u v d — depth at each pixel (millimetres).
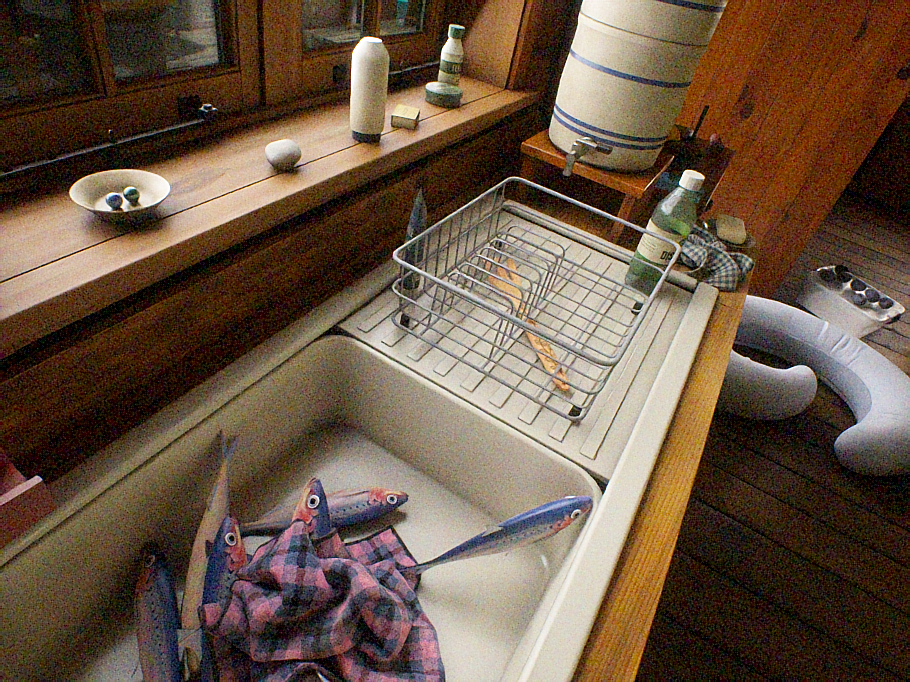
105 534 529
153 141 648
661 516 595
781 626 1456
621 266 999
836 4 2070
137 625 546
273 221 622
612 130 940
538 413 681
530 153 1036
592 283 930
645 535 573
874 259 3462
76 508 482
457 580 682
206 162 653
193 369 640
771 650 1401
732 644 1397
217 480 601
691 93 2476
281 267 721
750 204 2593
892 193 4215
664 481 634
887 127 4190
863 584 1598
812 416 2154
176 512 616
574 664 448
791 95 2293
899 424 1862
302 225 732
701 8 815
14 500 262
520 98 1077
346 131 798
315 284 803
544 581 699
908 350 2670
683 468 654
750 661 1370
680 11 813
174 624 540
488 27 1060
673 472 646
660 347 830
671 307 922
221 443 614
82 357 519
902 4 1976
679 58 867
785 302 2817
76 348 508
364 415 795
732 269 992
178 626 541
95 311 516
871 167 4205
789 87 2282
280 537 555
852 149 2283
